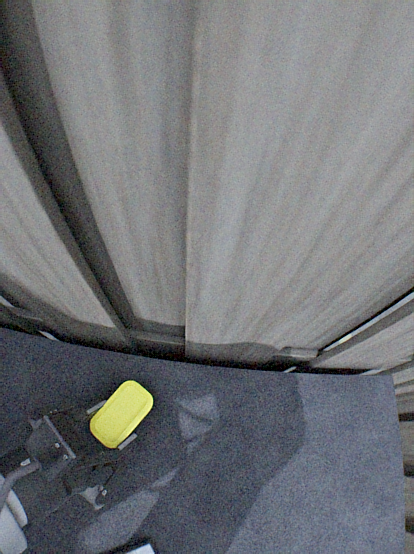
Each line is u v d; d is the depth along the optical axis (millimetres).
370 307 284
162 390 372
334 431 354
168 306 331
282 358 449
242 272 188
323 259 164
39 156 146
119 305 347
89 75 103
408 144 88
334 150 98
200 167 114
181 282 273
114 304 346
